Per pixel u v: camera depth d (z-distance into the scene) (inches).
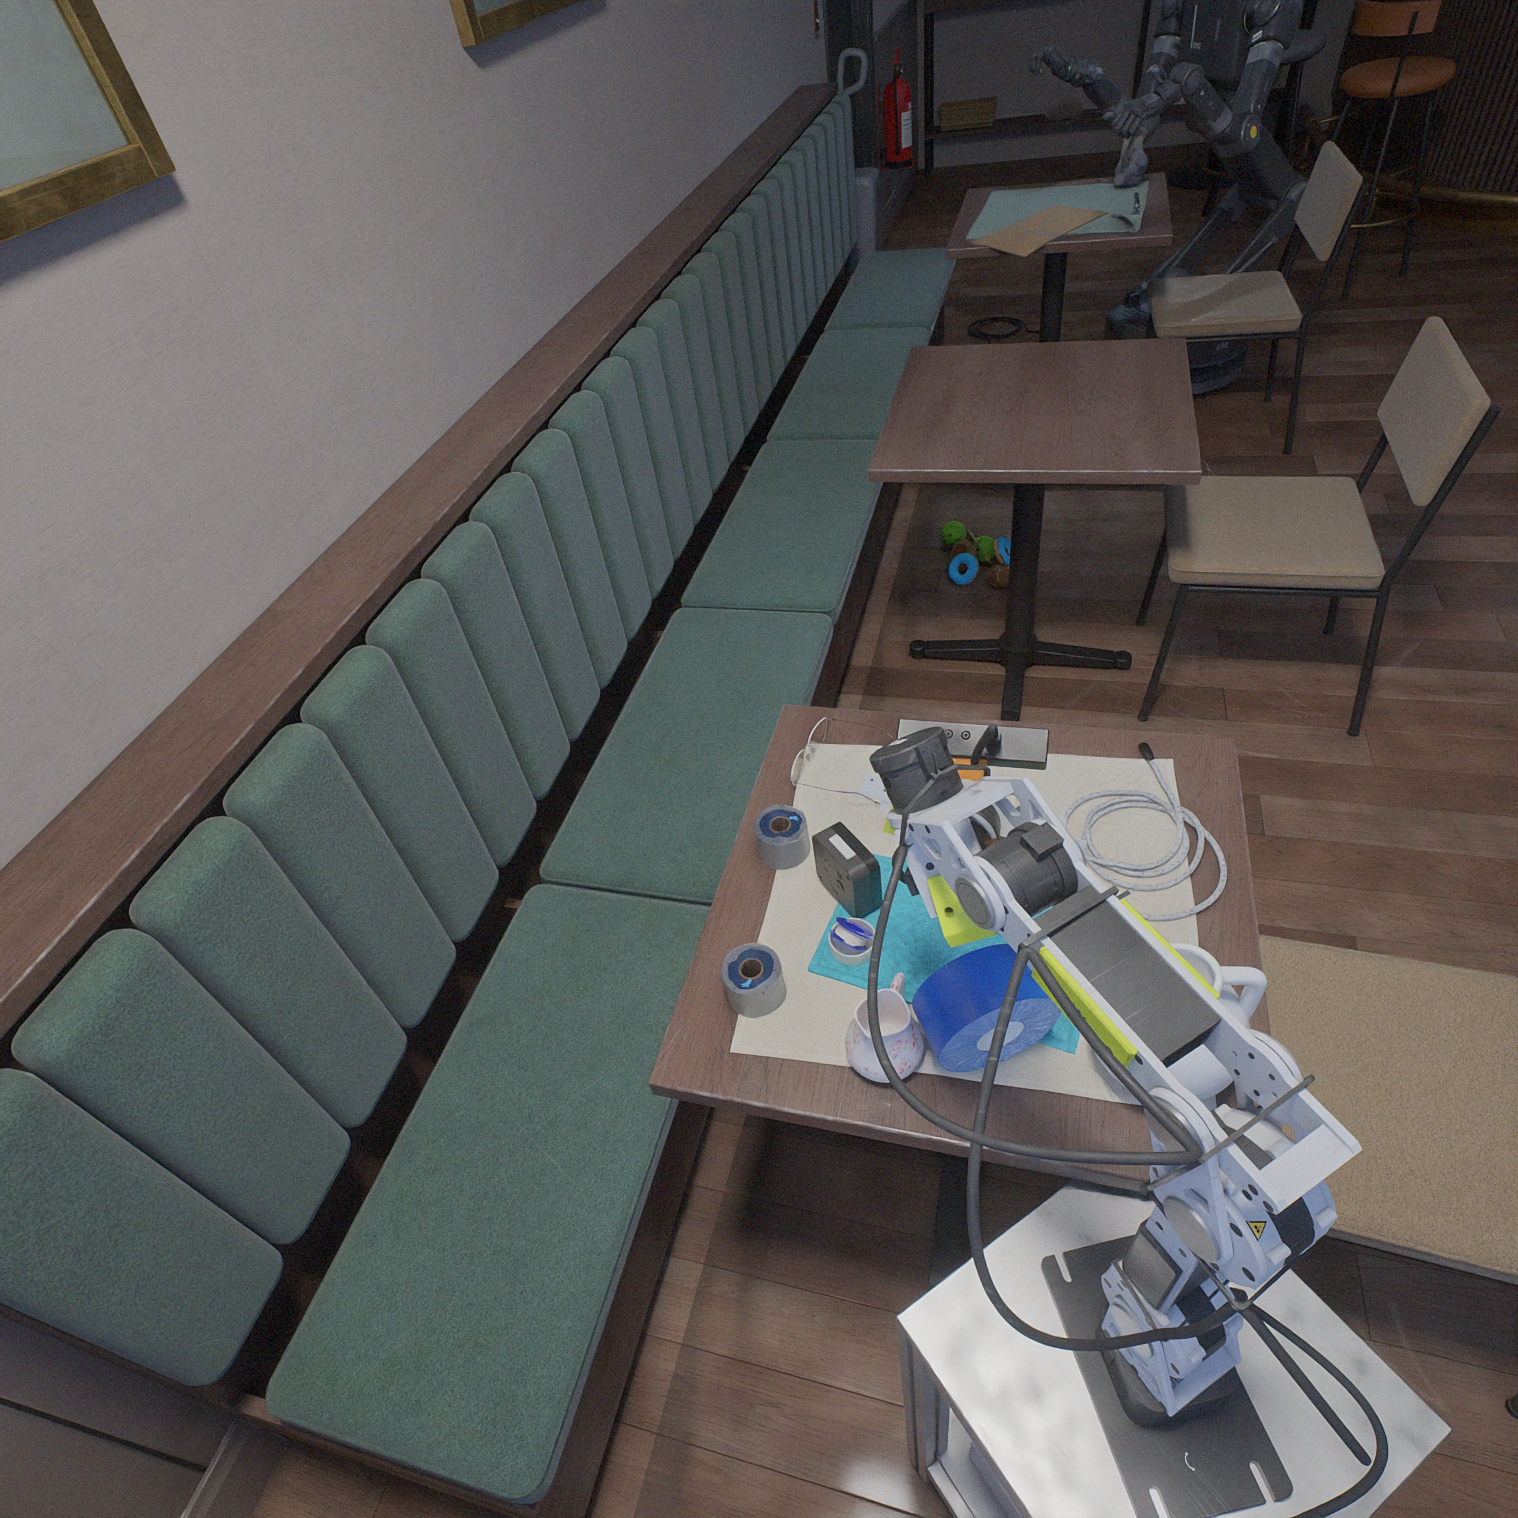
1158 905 44.30
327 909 48.54
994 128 234.09
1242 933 42.69
